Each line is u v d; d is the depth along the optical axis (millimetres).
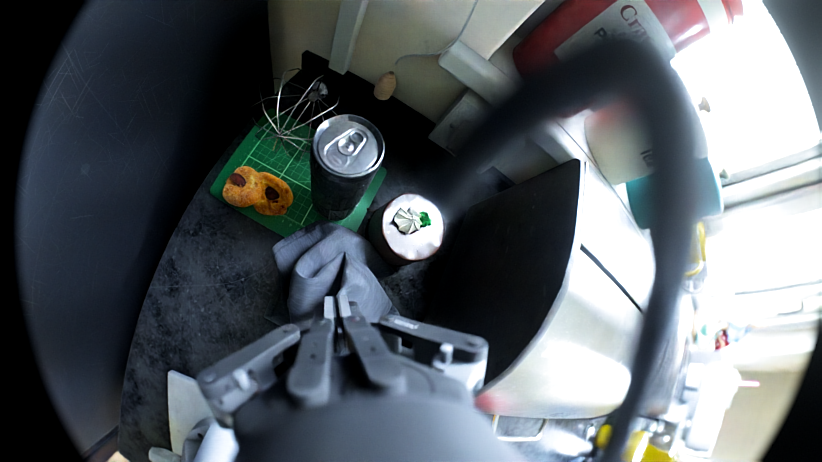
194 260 194
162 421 129
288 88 267
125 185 120
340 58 244
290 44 254
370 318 211
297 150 260
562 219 171
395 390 68
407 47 222
